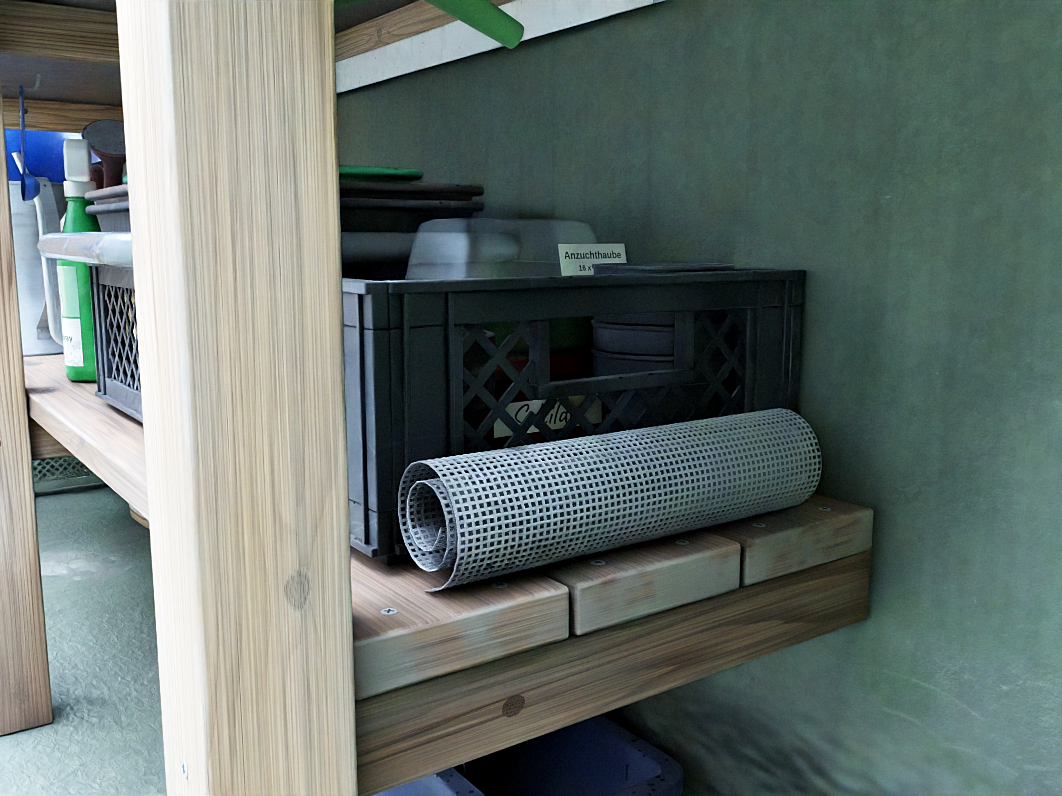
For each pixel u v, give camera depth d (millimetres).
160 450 362
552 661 462
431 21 963
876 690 612
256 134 333
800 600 564
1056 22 487
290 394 352
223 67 324
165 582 374
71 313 1082
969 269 536
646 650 497
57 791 942
